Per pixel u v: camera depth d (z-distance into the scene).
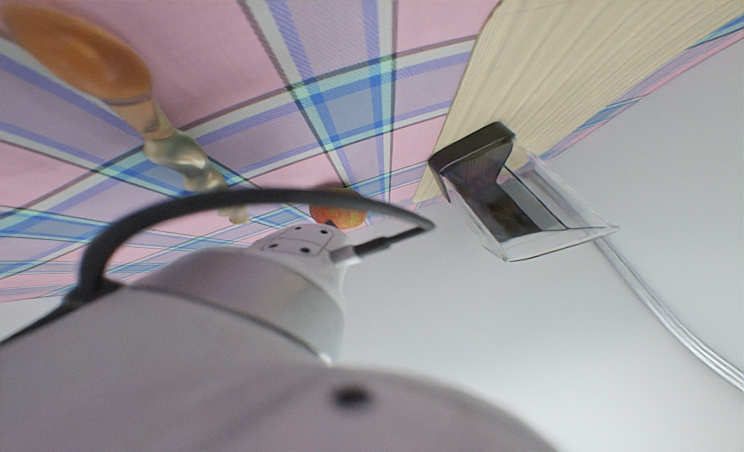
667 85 0.203
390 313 0.401
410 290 0.414
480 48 0.095
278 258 0.056
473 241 0.436
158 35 0.053
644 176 0.270
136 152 0.093
